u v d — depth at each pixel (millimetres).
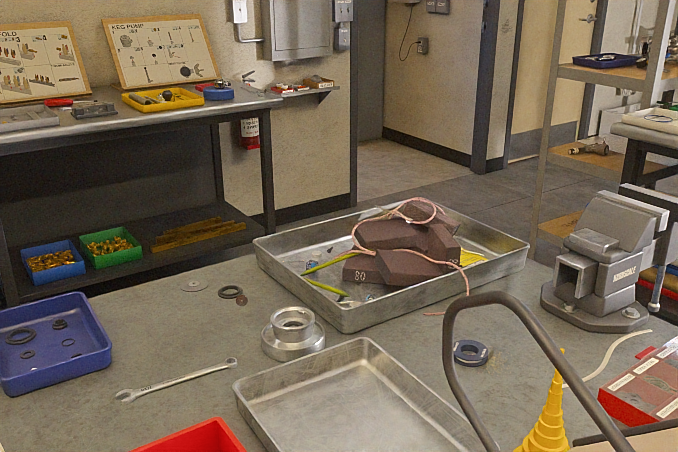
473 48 4395
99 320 997
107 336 891
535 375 860
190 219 3145
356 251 1123
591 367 875
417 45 4790
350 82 3665
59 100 2512
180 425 772
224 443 680
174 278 1125
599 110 5081
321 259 1183
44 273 2517
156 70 2844
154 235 2967
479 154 4490
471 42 4398
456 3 4433
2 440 750
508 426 767
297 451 725
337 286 1086
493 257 1186
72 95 2635
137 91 2792
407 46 4961
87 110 2357
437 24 4634
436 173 4575
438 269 1083
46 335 951
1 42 2566
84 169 2943
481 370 871
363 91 5219
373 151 5099
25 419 784
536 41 4497
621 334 951
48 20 2707
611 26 4822
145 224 3090
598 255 940
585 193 4174
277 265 1085
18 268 2661
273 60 3238
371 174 4564
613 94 5116
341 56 3577
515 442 742
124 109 2467
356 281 1099
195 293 1075
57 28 2685
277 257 1189
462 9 4399
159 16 2917
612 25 4824
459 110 4642
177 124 2521
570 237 975
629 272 972
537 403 806
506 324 978
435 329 967
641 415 747
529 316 360
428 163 4796
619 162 2597
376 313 965
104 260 2648
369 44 5102
